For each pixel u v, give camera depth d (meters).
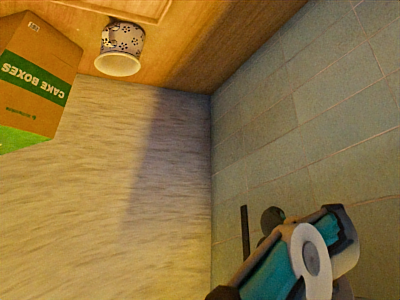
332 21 0.552
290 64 0.624
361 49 0.477
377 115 0.420
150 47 0.714
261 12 0.648
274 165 0.578
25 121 0.526
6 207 0.593
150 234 0.652
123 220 0.643
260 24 0.680
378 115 0.418
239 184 0.660
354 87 0.467
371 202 0.395
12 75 0.524
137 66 0.616
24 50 0.556
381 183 0.389
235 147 0.718
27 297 0.564
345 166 0.441
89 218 0.623
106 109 0.760
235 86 0.806
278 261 0.071
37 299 0.566
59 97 0.600
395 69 0.416
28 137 0.544
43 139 0.559
